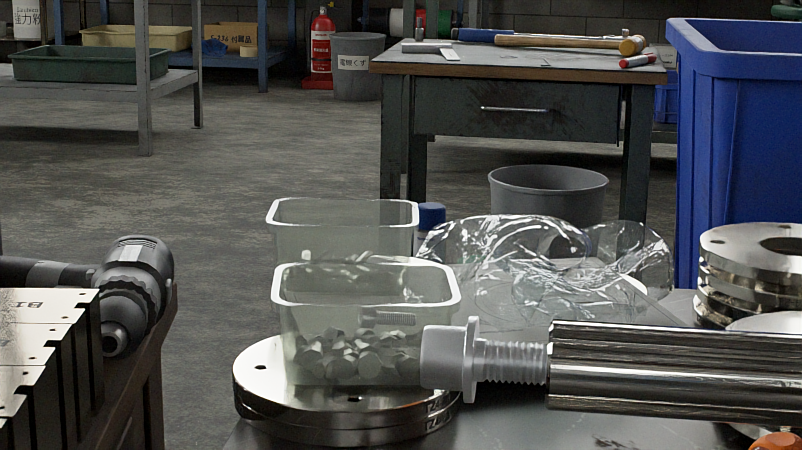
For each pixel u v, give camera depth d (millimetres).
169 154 4797
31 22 6783
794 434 732
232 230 3688
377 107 6017
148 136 4730
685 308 1086
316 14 6708
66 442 757
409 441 805
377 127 5467
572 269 1103
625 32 2606
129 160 4672
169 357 2642
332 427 788
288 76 7037
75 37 7087
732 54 1631
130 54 5209
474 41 2654
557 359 326
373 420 789
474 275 1080
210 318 2898
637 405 326
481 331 937
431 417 815
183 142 5045
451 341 335
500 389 895
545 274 1087
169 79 5033
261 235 3638
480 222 3835
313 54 6576
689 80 2014
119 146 4940
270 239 3596
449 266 1106
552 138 2316
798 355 319
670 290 1137
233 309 2966
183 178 4379
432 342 335
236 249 3485
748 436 801
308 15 6717
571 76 2260
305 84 6582
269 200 4073
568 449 796
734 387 319
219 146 4973
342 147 4996
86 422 803
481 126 2332
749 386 319
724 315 986
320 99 6237
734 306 976
